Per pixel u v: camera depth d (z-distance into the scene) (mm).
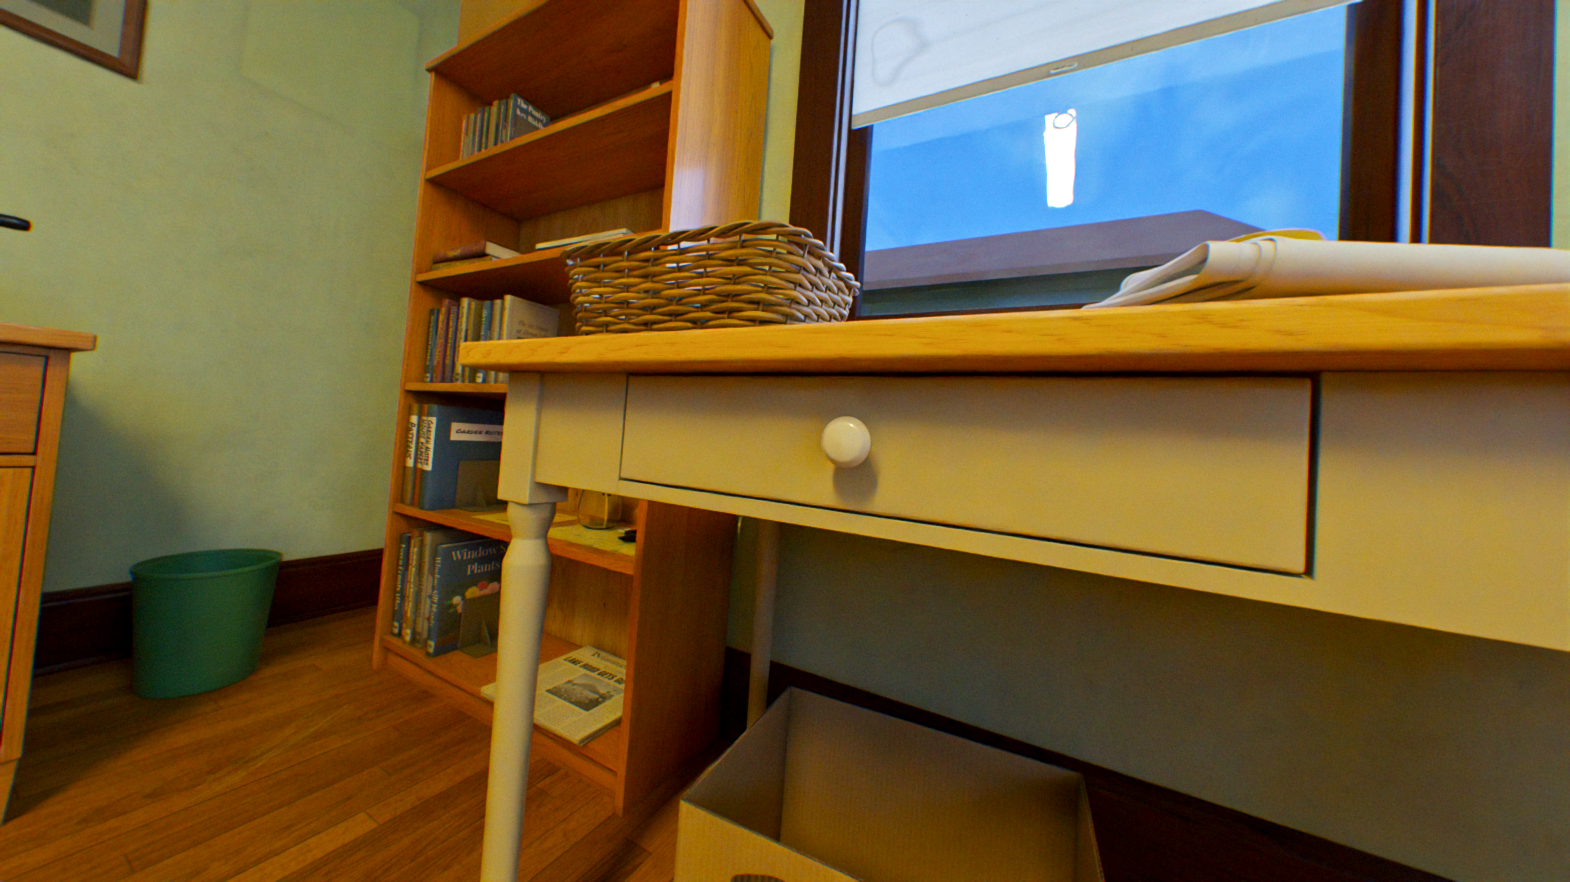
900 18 1077
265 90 1480
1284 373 261
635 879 763
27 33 1135
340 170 1641
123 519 1290
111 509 1273
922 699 952
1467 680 634
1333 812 683
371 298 1730
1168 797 760
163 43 1311
